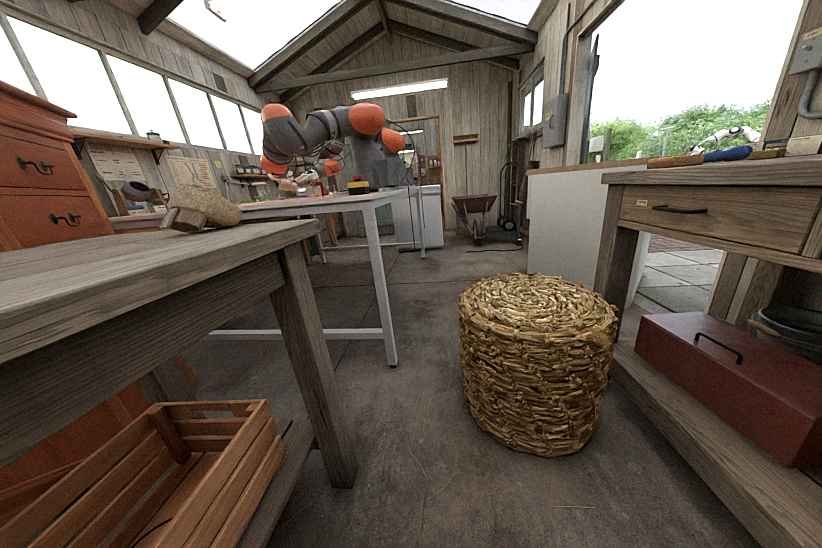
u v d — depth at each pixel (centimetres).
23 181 67.6
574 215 157.9
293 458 63.6
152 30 208.6
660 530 59.9
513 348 67.6
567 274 171.4
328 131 115.2
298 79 322.3
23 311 16.9
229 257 33.4
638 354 89.0
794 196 40.5
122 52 194.0
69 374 21.7
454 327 151.2
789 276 82.1
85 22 173.0
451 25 312.5
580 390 68.2
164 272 25.5
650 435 81.0
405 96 396.4
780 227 42.4
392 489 73.0
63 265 29.6
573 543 59.1
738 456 56.2
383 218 456.2
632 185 74.2
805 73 80.8
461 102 391.8
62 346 21.4
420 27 336.9
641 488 68.0
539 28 271.1
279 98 385.2
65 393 21.4
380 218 455.4
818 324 75.3
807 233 39.4
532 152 316.5
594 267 159.0
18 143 69.3
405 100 398.3
